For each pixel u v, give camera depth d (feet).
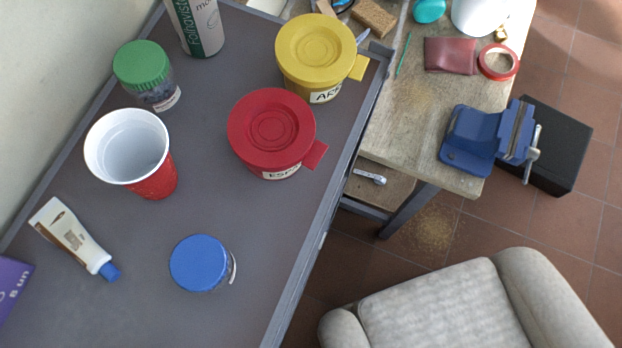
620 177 6.628
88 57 1.744
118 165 1.562
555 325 4.125
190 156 1.760
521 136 3.113
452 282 4.568
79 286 1.572
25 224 1.641
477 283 4.556
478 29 3.774
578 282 6.057
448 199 6.403
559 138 6.401
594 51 7.416
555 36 7.492
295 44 1.705
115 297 1.564
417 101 3.648
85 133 1.778
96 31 1.730
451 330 4.363
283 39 1.681
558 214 6.387
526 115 3.173
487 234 6.244
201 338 1.528
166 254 1.623
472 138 3.279
